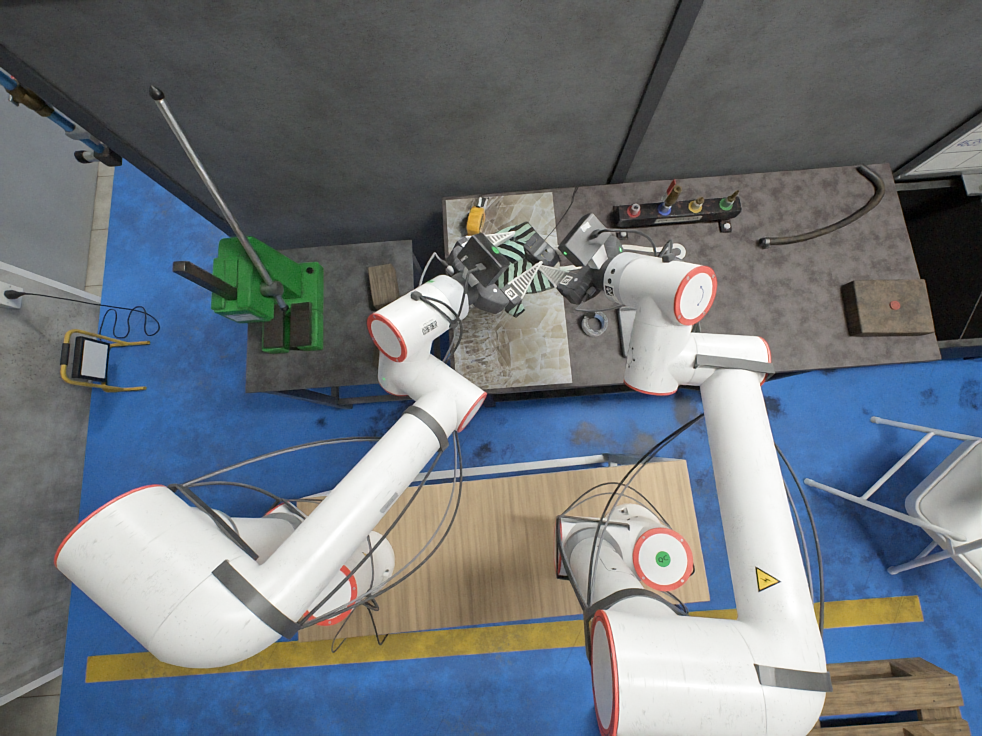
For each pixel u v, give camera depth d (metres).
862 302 1.034
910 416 1.856
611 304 1.085
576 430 1.868
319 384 1.192
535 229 1.124
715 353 0.580
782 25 0.755
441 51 0.756
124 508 0.454
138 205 2.101
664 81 0.847
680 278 0.526
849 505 1.793
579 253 0.622
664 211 1.063
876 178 1.119
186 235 2.067
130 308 2.004
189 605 0.422
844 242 1.105
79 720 1.693
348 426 1.887
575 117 0.935
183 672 1.718
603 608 0.503
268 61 0.751
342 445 1.872
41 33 0.675
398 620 0.986
